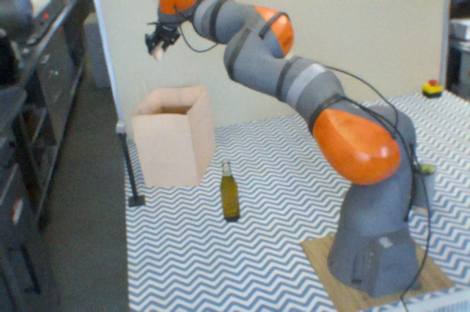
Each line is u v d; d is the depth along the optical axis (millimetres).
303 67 1271
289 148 2083
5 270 1818
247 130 2293
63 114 4575
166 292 1365
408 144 1160
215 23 1446
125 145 1711
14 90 3040
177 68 2209
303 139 2146
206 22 1460
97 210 3447
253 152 2084
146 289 1385
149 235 1620
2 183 1933
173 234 1612
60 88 4433
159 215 1723
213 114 2329
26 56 3671
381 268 1208
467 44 2903
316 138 1224
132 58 2153
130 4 2062
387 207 1227
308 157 1993
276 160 1999
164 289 1377
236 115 2353
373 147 1115
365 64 2377
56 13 5359
